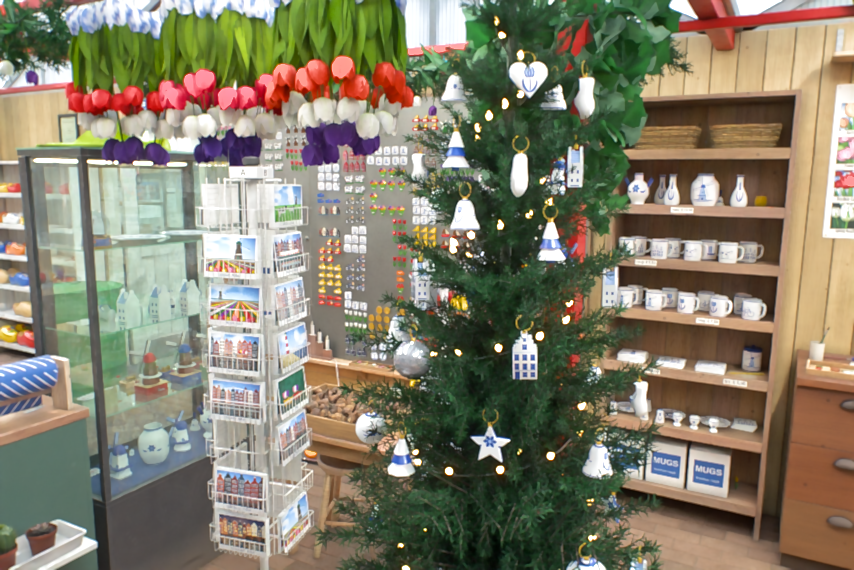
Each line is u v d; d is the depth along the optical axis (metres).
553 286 1.003
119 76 2.075
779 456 3.356
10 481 2.094
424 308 1.105
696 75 3.303
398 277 4.287
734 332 3.359
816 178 3.116
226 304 1.675
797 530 2.866
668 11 1.887
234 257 1.639
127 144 2.176
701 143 3.314
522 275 0.946
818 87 3.063
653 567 1.277
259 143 2.080
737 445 3.146
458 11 3.914
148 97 2.114
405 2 1.782
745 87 3.207
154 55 2.116
